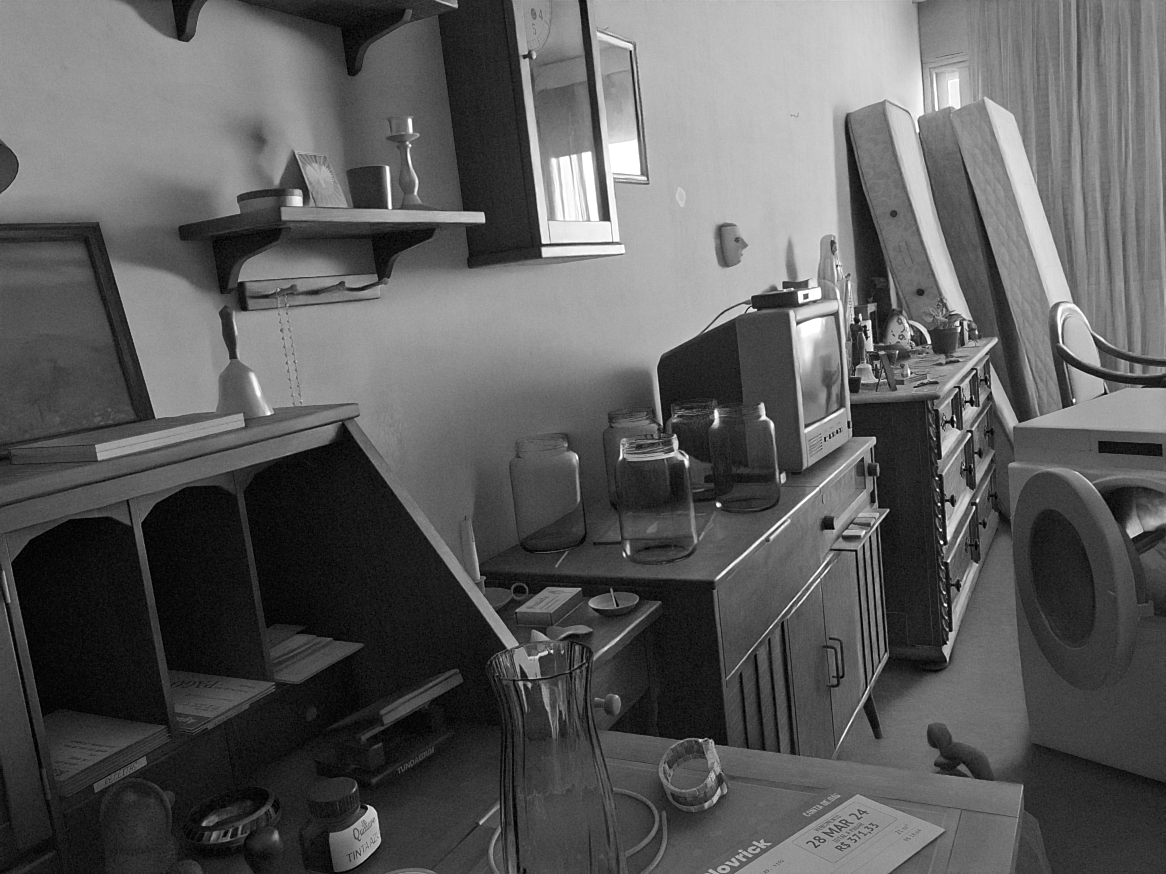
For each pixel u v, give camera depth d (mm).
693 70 2625
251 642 967
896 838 721
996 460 4116
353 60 1410
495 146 1607
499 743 953
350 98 1425
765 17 3207
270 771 951
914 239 4090
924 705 2603
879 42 4846
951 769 1529
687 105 2579
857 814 758
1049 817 2035
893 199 4093
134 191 1103
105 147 1073
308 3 1284
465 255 1666
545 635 1314
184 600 1004
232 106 1231
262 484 1090
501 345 1754
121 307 953
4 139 974
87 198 1052
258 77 1271
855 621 2156
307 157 1339
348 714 1066
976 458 3615
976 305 4901
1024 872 1449
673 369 2164
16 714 745
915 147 4452
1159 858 1862
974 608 3256
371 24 1384
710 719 1451
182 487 885
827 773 826
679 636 1451
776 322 1968
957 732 2437
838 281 3400
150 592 851
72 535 881
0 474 761
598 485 2064
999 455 4109
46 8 1018
